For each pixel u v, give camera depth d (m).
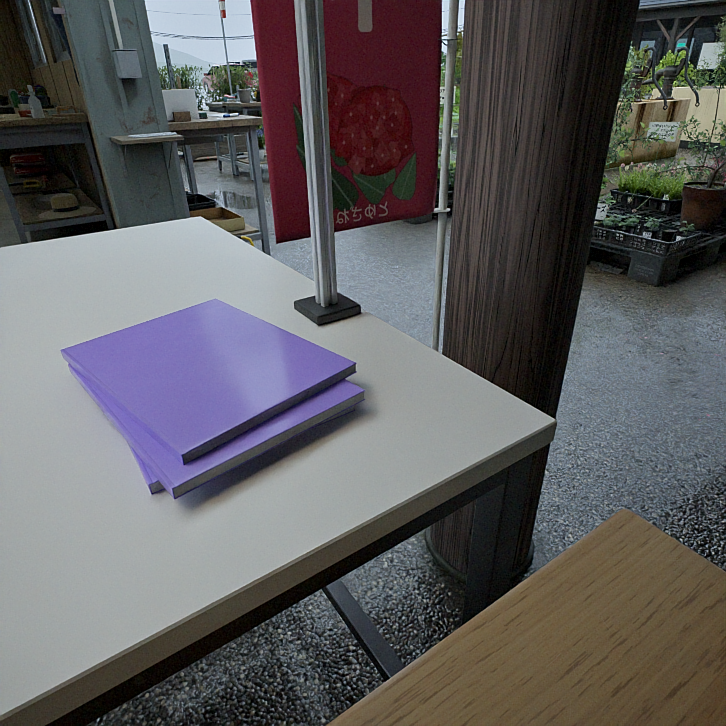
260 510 0.334
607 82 0.715
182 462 0.346
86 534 0.320
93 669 0.247
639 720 0.178
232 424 0.371
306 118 0.508
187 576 0.291
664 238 2.955
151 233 0.950
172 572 0.294
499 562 0.483
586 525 1.344
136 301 0.657
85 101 2.451
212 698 0.989
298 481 0.357
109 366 0.451
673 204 3.537
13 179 5.327
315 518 0.327
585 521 1.356
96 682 0.251
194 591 0.282
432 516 0.383
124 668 0.257
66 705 0.246
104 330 0.582
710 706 0.181
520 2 0.663
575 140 0.731
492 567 0.481
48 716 0.243
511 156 0.750
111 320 0.607
